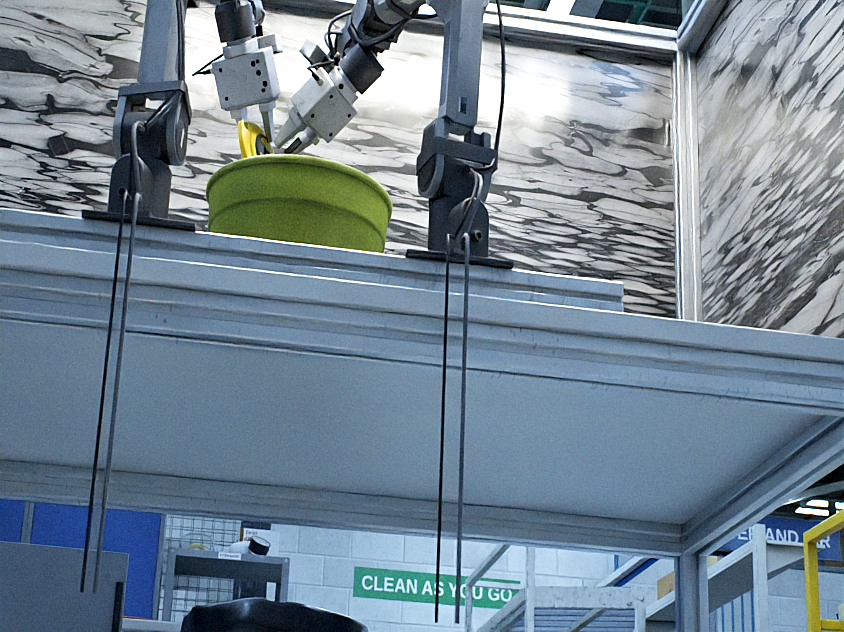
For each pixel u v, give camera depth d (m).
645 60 2.939
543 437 2.183
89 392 2.090
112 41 2.744
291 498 2.484
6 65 2.691
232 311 1.740
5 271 1.701
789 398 1.833
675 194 2.846
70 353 1.949
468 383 1.986
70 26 2.738
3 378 2.052
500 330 1.789
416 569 10.920
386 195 2.224
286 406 2.107
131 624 3.691
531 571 7.115
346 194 2.152
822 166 2.250
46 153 2.653
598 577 11.157
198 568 6.774
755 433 2.123
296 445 2.274
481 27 1.956
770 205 2.451
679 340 1.816
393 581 10.859
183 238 1.754
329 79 2.270
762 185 2.495
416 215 2.746
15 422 2.232
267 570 6.748
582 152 2.850
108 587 3.303
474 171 1.856
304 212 2.123
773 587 11.389
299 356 1.776
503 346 1.795
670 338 1.815
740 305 2.552
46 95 2.687
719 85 2.760
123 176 1.775
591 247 2.791
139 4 2.777
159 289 1.727
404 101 2.815
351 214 2.155
